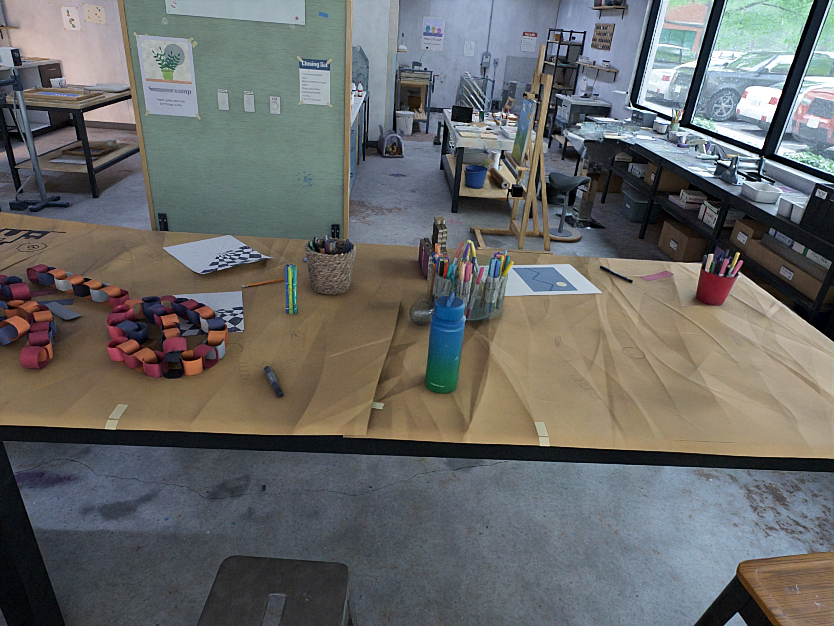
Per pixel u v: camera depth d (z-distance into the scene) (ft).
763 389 5.280
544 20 37.869
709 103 51.205
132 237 7.433
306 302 6.154
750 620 4.355
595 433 4.510
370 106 27.086
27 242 7.029
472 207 20.120
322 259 6.100
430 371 4.779
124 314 5.289
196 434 4.351
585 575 6.808
